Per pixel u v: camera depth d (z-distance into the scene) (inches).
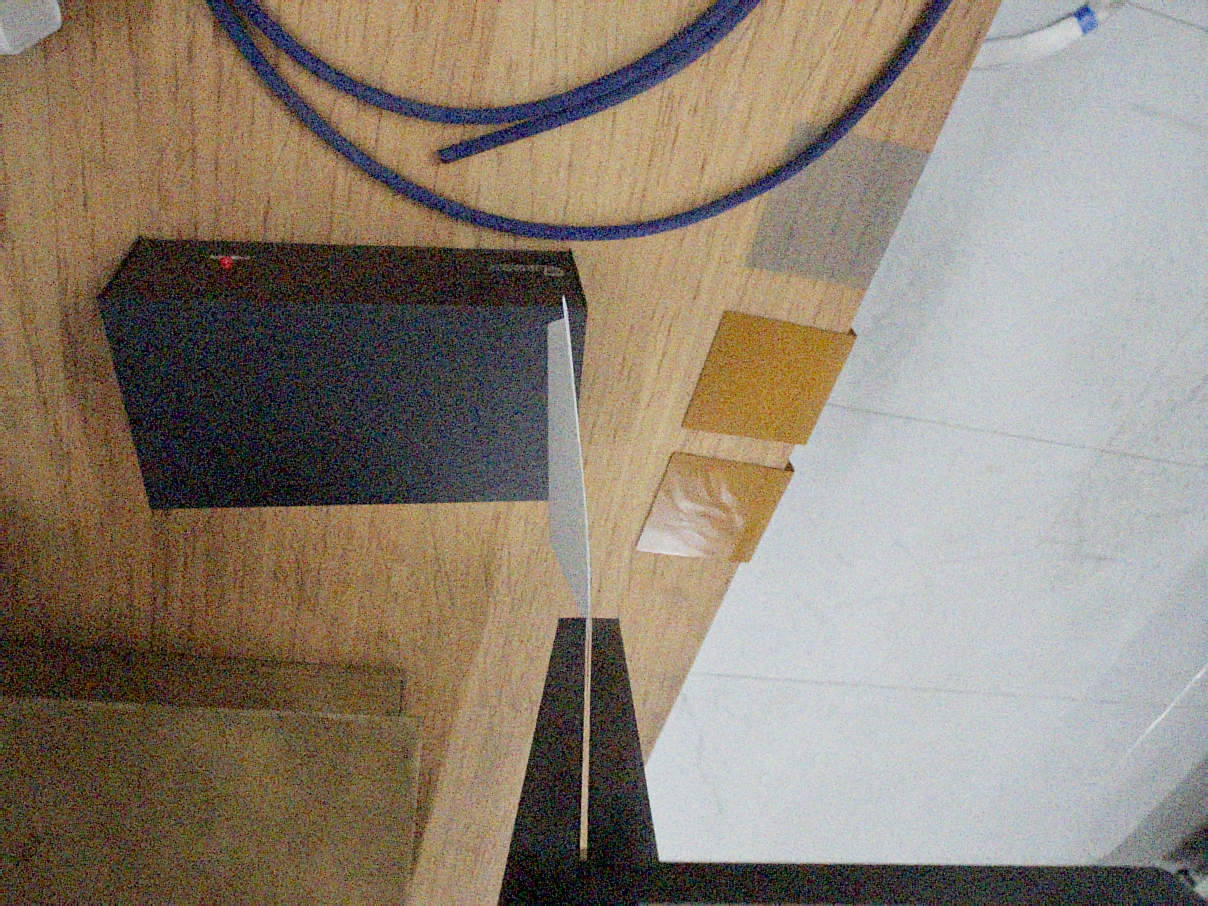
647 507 13.73
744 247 11.46
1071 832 88.50
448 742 16.21
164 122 9.54
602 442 12.89
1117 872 2.98
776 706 69.18
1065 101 44.48
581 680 4.35
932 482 58.07
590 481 13.26
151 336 9.19
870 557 61.21
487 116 9.87
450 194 10.47
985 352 52.67
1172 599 69.28
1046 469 59.03
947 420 55.23
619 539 14.02
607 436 12.84
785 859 82.78
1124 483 60.95
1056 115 44.83
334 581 13.59
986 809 83.30
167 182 9.90
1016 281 50.15
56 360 10.88
